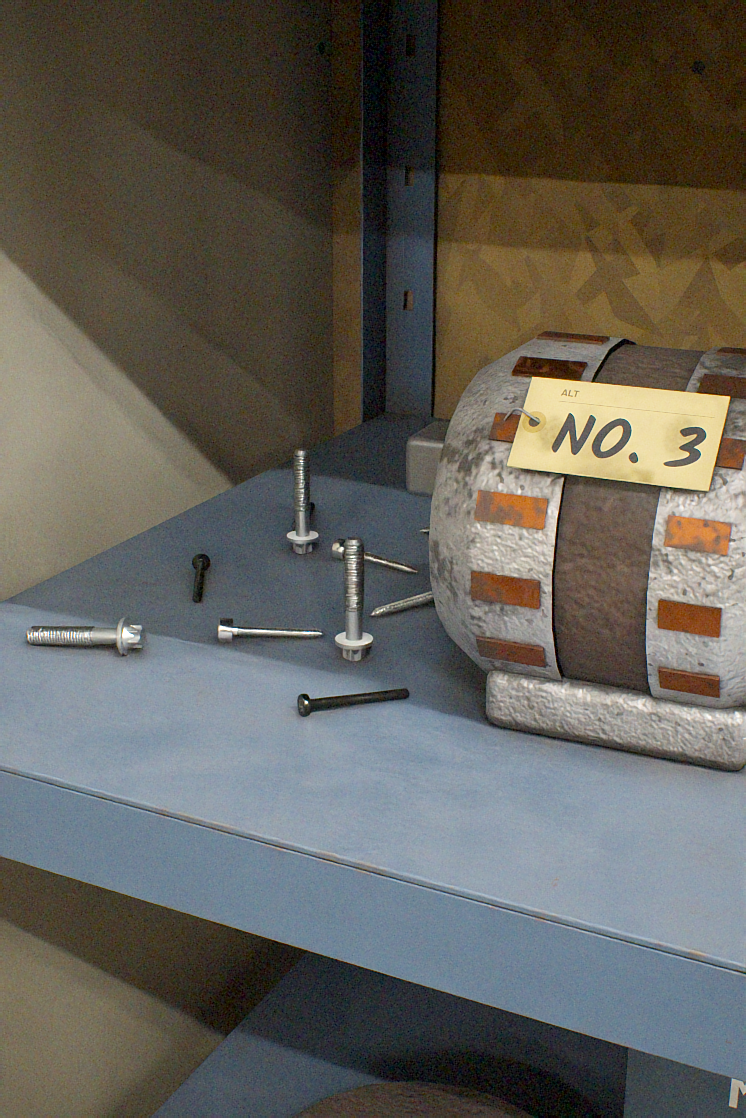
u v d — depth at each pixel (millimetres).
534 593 503
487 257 923
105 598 667
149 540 739
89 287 752
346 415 1002
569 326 913
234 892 489
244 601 664
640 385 507
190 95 803
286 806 494
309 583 685
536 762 523
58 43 702
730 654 488
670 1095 804
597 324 905
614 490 491
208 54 812
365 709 562
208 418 869
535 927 440
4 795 525
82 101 724
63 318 738
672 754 520
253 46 849
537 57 872
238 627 621
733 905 439
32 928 794
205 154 824
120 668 596
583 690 527
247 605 659
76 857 518
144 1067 919
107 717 555
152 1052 925
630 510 489
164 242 803
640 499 488
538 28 866
